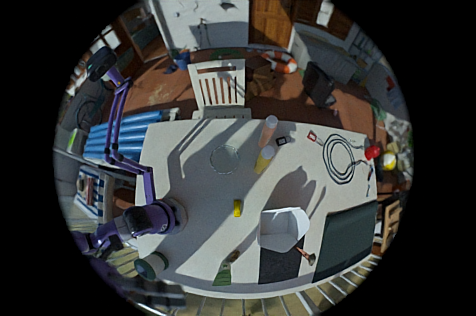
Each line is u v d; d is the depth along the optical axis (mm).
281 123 549
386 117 1168
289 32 1458
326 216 406
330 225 375
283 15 1130
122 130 987
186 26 1372
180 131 556
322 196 442
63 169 783
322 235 386
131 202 1137
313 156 497
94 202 772
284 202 448
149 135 561
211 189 475
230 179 485
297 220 365
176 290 74
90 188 753
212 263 379
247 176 485
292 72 1661
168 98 1558
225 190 473
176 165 508
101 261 55
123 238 192
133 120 1016
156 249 391
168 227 339
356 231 352
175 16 1080
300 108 1423
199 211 451
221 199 463
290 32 1434
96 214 729
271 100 1462
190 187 480
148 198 381
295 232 357
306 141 519
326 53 1205
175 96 1558
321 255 345
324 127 539
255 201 456
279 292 305
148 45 2692
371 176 437
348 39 986
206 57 1853
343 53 1151
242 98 840
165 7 858
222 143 529
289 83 1567
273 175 482
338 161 483
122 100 252
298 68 1710
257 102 1455
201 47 1924
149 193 386
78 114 982
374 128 1327
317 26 1076
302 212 351
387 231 245
